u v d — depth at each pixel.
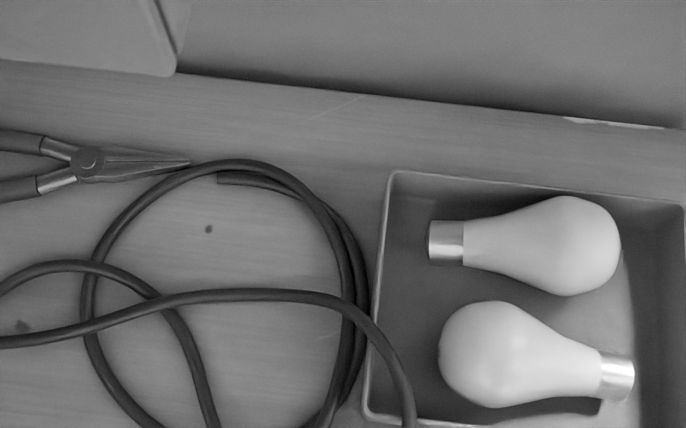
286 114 0.463
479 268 0.407
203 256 0.429
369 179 0.448
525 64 0.435
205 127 0.459
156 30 0.238
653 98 0.454
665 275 0.414
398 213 0.438
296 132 0.459
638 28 0.389
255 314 0.418
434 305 0.419
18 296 0.419
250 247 0.432
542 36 0.406
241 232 0.435
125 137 0.455
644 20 0.382
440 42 0.423
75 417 0.396
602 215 0.383
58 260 0.412
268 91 0.468
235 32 0.439
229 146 0.454
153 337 0.412
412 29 0.414
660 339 0.411
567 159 0.455
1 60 0.473
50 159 0.449
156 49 0.247
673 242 0.409
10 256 0.427
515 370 0.353
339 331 0.415
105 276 0.412
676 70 0.422
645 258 0.431
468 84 0.464
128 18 0.230
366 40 0.430
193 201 0.441
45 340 0.398
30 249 0.429
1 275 0.423
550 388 0.367
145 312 0.402
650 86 0.441
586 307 0.420
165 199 0.441
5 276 0.423
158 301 0.403
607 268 0.379
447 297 0.421
